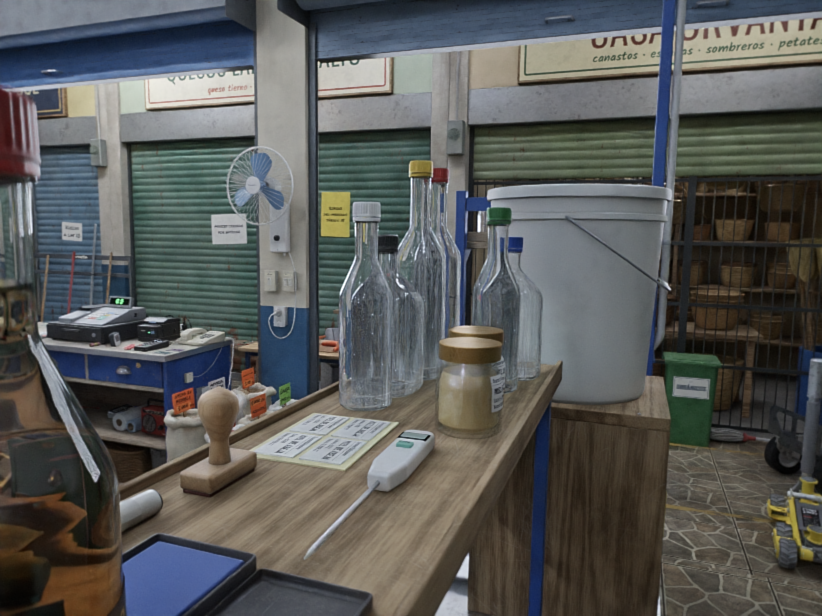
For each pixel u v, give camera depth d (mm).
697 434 4543
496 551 1064
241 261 6331
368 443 585
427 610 346
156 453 3358
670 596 2643
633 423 962
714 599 2625
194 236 6503
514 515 1046
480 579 1080
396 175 5649
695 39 4583
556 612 1038
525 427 643
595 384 1008
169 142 6488
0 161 147
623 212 964
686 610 2545
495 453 568
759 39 4443
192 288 6584
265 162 3232
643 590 984
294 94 3361
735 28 4487
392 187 5676
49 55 3989
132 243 6780
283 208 3405
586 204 959
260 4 3374
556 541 1025
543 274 1001
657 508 963
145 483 482
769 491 3760
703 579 2778
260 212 3516
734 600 2620
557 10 2893
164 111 6346
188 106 6201
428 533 414
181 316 6677
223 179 6300
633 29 2767
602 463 985
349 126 5654
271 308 3560
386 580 357
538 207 989
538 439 961
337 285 5982
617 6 2804
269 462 538
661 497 959
